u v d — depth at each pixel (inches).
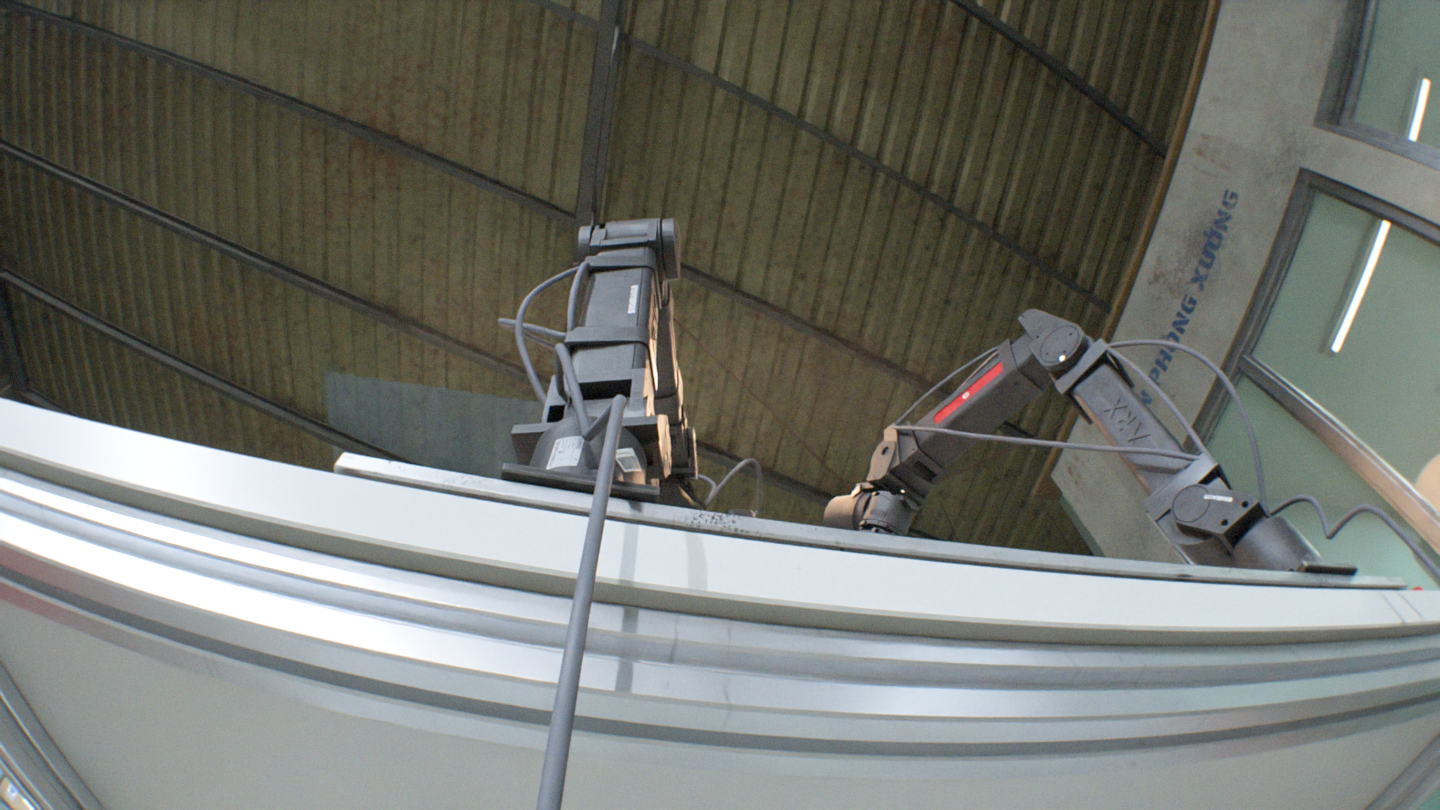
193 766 12.94
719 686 8.69
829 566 10.60
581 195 157.34
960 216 182.69
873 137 178.78
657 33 165.56
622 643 9.24
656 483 16.78
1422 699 10.91
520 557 9.51
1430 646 11.25
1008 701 9.14
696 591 9.64
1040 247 194.07
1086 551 249.78
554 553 9.73
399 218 186.92
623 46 167.02
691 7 162.59
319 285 194.48
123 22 151.13
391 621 8.90
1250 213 64.85
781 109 169.68
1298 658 10.60
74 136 166.41
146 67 158.98
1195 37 160.98
